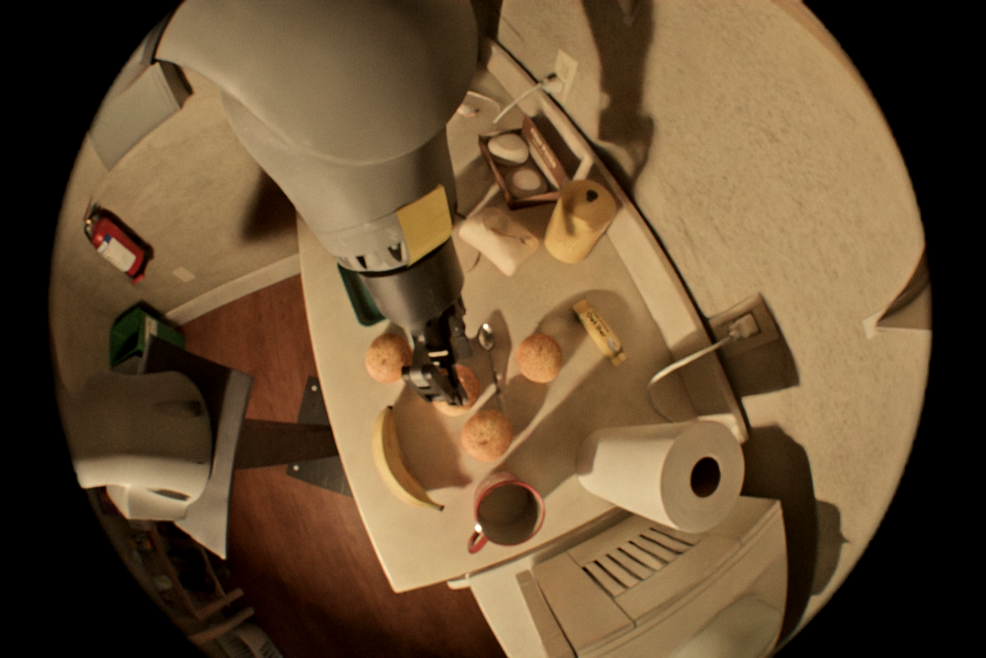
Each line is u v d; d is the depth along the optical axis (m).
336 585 0.990
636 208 0.533
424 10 0.079
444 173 0.173
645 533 0.377
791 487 0.308
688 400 0.492
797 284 0.276
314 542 1.054
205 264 1.099
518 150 0.608
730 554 0.229
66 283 0.468
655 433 0.291
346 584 0.999
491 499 0.416
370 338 0.490
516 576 0.404
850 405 0.210
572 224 0.469
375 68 0.083
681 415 0.482
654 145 0.430
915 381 0.089
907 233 0.091
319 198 0.143
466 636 0.954
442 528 0.400
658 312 0.521
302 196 0.145
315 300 0.504
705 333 0.440
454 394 0.265
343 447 0.428
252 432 0.558
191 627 0.410
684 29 0.264
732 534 0.255
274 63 0.065
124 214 0.610
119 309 0.914
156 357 0.398
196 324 1.328
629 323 0.534
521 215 0.595
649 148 0.443
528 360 0.466
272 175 0.136
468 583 0.456
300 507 1.103
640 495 0.262
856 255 0.181
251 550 0.980
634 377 0.501
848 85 0.092
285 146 0.100
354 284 0.513
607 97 0.476
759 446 0.379
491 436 0.420
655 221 0.498
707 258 0.415
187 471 0.307
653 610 0.209
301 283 1.463
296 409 1.254
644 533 0.378
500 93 0.742
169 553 0.690
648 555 0.316
